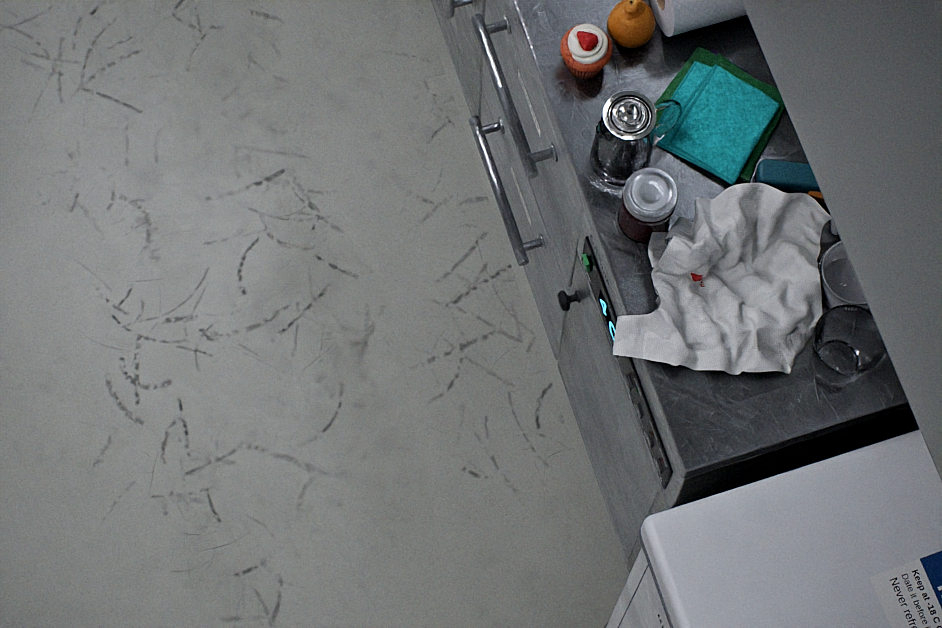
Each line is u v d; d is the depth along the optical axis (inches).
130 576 124.68
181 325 131.29
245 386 129.64
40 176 135.51
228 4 140.84
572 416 128.91
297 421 128.72
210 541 125.58
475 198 134.98
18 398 129.26
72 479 127.14
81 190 135.11
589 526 126.05
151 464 127.55
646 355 94.16
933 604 89.25
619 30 98.91
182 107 137.62
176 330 131.15
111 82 138.36
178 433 128.37
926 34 9.17
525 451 127.98
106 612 123.78
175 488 126.93
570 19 101.43
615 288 96.27
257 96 137.97
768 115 97.68
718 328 93.72
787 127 99.06
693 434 92.77
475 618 123.72
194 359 130.36
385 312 131.70
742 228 94.12
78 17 140.38
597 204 97.37
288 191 135.14
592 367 110.54
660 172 93.94
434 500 126.68
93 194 135.00
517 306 131.90
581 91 99.81
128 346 130.70
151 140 136.61
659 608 94.63
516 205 122.38
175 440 128.18
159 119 137.25
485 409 129.08
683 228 95.76
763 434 92.78
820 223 95.38
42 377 129.84
